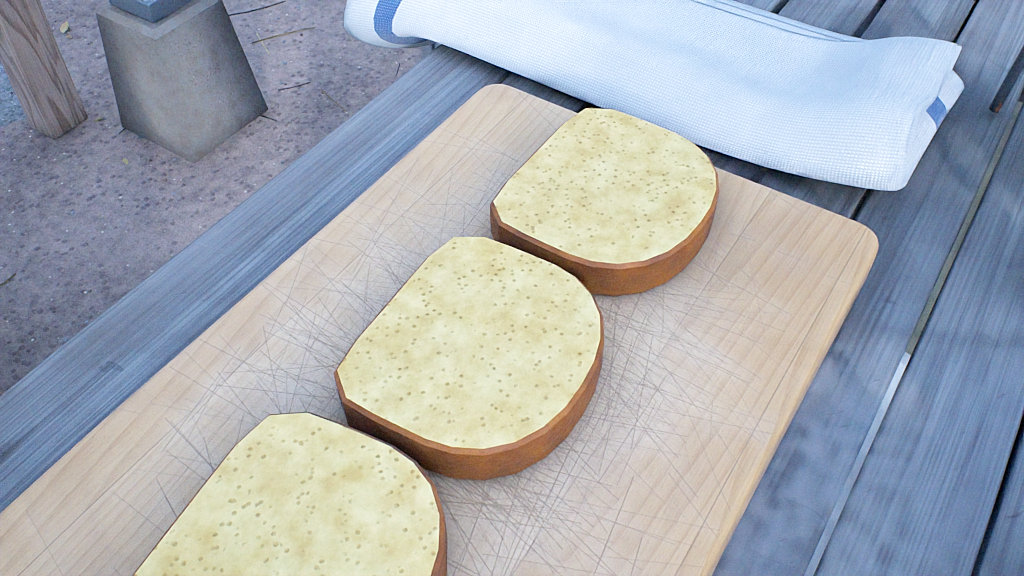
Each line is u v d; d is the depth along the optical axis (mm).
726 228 378
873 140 404
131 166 1646
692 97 444
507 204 361
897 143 401
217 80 1634
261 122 1734
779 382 325
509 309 323
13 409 343
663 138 389
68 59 1865
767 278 359
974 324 373
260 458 282
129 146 1684
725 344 336
